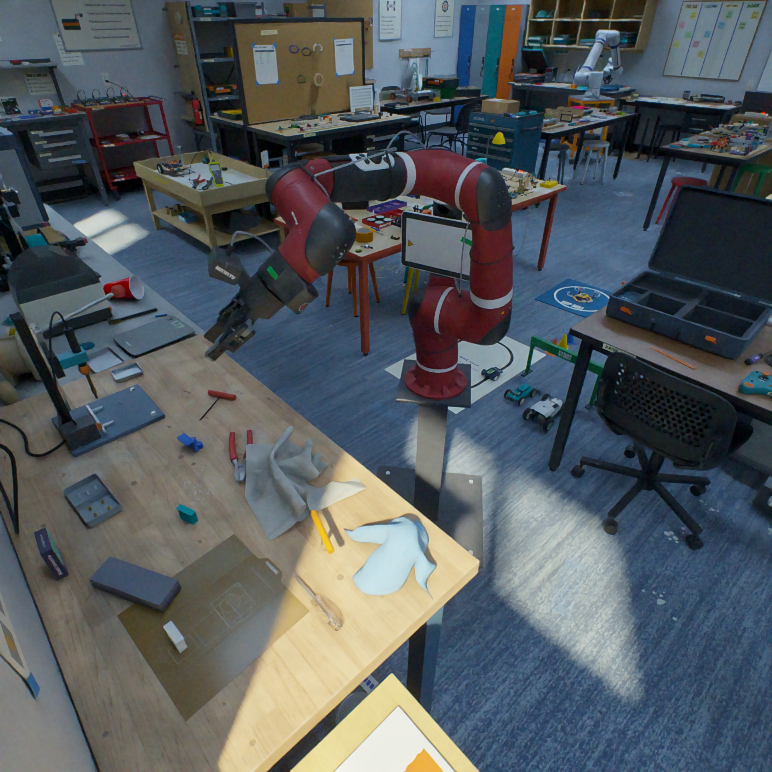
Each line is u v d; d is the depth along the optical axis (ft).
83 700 2.507
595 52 21.698
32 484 3.662
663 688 5.137
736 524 6.782
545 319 11.341
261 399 4.463
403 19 25.327
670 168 22.348
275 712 2.462
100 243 15.183
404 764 2.139
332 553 3.187
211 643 2.729
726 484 7.358
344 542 3.253
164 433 4.104
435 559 3.150
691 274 6.598
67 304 5.595
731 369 5.456
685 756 4.666
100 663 2.650
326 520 3.395
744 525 6.768
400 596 2.950
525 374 9.568
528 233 15.782
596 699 5.056
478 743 4.754
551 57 26.309
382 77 25.981
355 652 2.692
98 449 3.955
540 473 7.543
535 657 5.387
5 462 3.842
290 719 2.437
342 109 16.404
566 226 16.293
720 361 5.582
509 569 6.241
